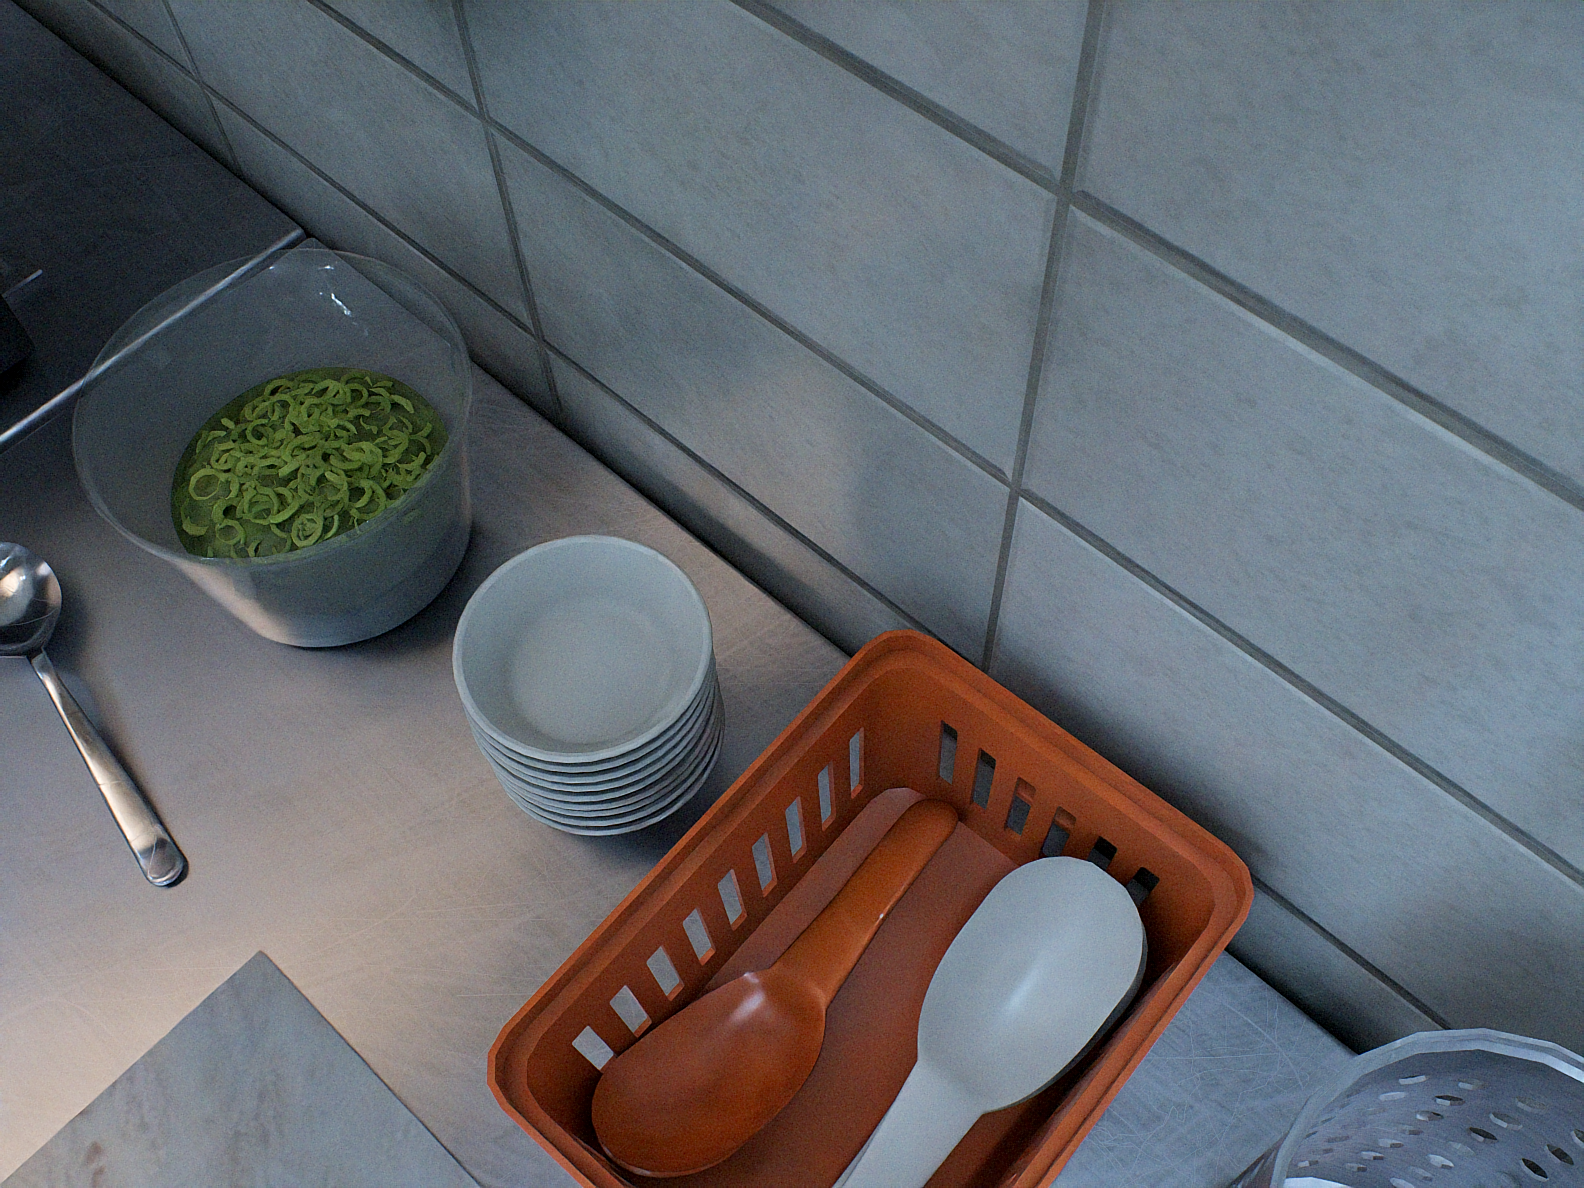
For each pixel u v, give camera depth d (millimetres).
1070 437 358
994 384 366
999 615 441
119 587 548
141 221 640
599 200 445
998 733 440
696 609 452
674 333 468
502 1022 465
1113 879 430
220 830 499
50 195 649
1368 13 231
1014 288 336
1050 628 425
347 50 500
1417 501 292
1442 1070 334
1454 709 325
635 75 387
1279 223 270
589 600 472
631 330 489
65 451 580
